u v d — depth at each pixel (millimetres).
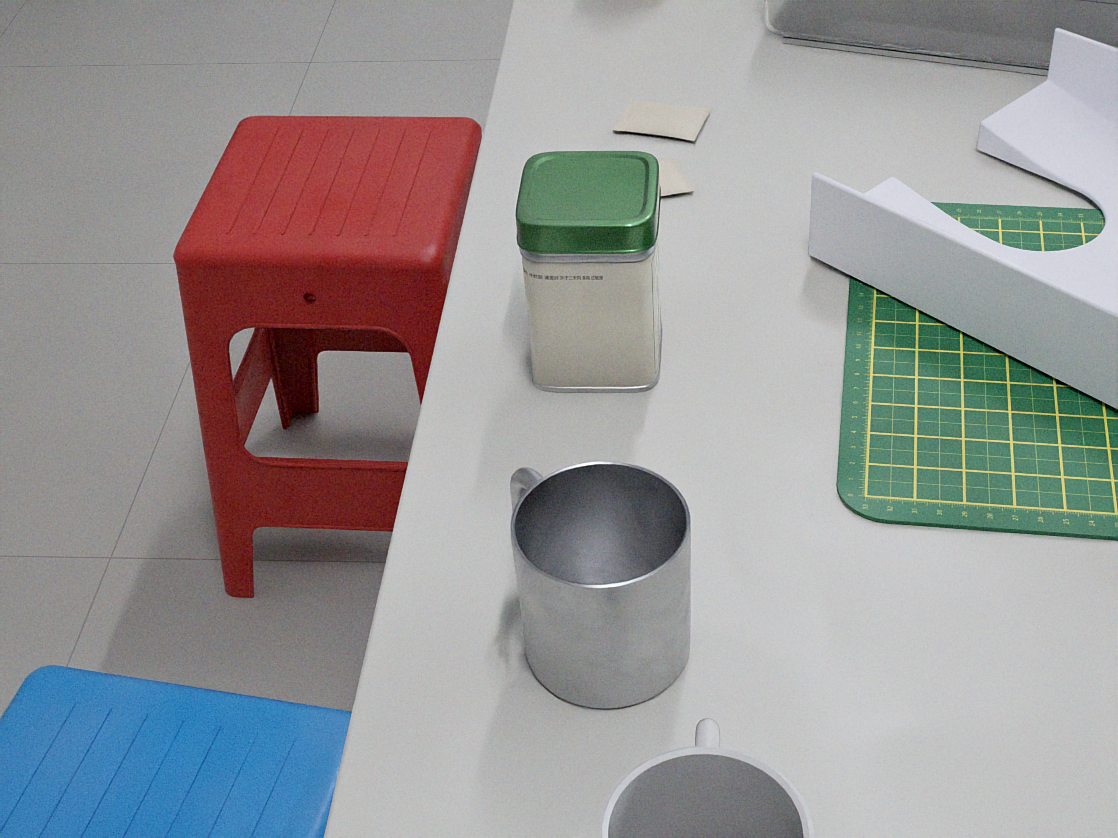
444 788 739
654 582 718
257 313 1631
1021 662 774
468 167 1702
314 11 2988
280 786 1104
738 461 892
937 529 844
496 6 2960
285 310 1624
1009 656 777
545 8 1312
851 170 1105
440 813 728
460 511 875
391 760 752
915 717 753
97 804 1100
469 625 813
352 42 2888
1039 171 1079
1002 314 927
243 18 2984
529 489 760
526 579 734
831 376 942
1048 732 742
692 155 1132
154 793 1106
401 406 2119
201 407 1715
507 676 786
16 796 1109
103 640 1838
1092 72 1107
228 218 1640
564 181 903
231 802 1097
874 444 892
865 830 708
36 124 2734
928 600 807
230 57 2873
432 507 879
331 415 2113
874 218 967
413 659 798
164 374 2199
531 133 1167
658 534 785
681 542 728
